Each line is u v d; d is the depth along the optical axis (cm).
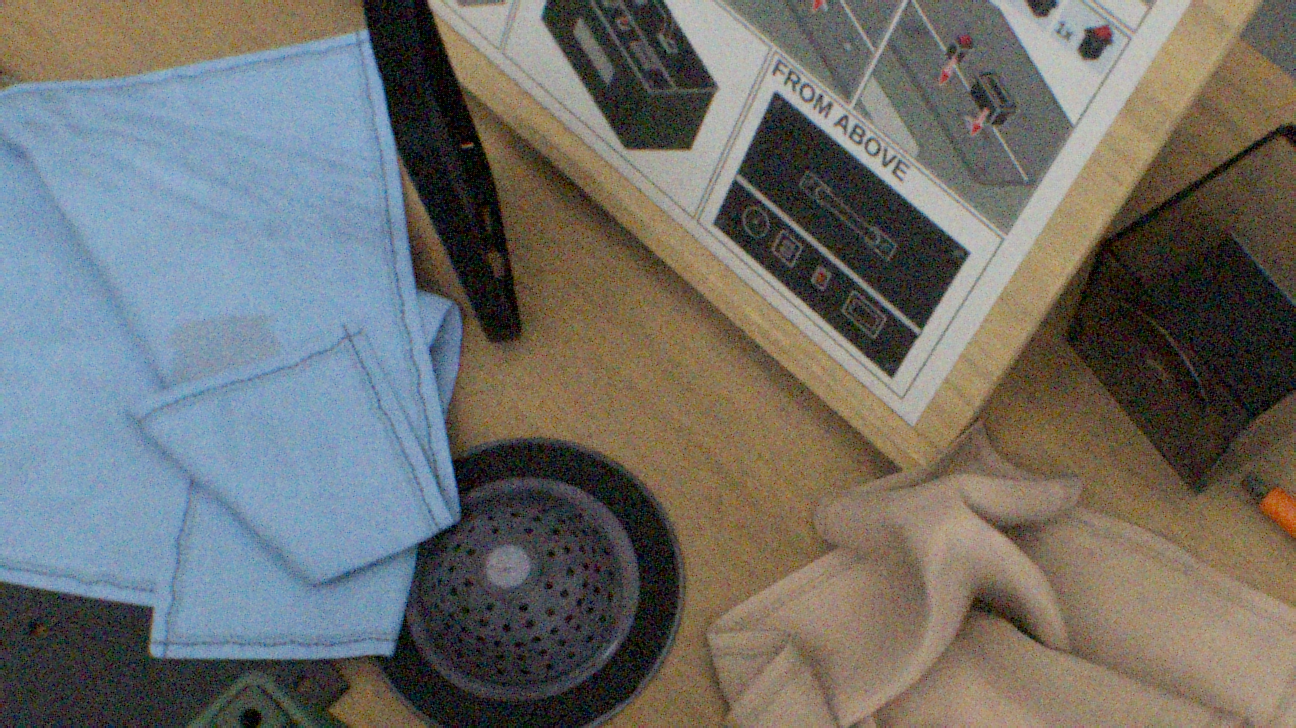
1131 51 45.6
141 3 62.4
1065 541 55.9
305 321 56.9
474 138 57.1
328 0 62.5
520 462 56.7
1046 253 49.9
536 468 56.7
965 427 54.9
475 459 56.8
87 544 55.5
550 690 54.3
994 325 52.2
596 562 54.4
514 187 60.1
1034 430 57.2
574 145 58.6
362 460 55.7
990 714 54.1
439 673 54.5
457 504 55.2
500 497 56.1
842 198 53.5
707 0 53.2
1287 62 159.1
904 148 51.3
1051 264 50.0
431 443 55.9
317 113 60.9
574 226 59.6
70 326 58.2
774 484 56.7
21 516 55.8
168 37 62.0
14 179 60.1
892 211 52.5
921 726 53.9
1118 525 56.0
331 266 56.8
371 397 56.3
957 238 51.5
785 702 50.9
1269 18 160.6
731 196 56.1
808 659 54.4
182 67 61.5
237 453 55.2
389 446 55.7
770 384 57.8
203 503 55.9
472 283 52.5
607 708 54.2
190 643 54.3
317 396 56.5
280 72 61.4
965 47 48.5
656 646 54.8
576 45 57.3
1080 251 49.2
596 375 57.9
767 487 56.6
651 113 56.7
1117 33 45.6
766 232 55.9
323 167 59.9
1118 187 47.6
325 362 56.7
